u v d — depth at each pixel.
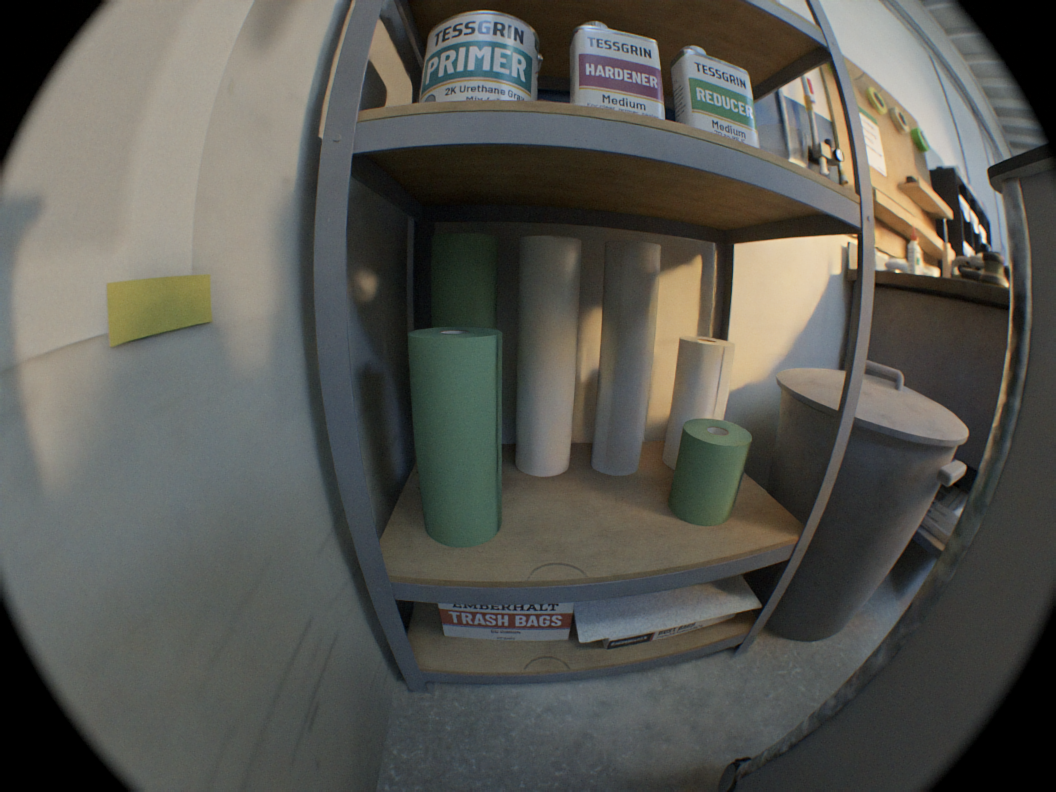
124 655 0.052
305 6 0.164
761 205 0.479
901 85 0.561
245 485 0.232
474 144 0.291
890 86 0.578
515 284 0.782
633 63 0.309
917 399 0.410
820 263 0.805
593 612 0.551
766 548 0.455
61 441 0.056
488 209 0.699
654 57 0.307
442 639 0.553
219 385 0.206
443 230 0.738
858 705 0.126
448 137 0.284
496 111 0.280
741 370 0.875
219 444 0.203
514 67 0.324
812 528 0.454
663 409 0.887
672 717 0.434
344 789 0.194
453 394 0.424
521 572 0.442
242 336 0.235
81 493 0.065
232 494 0.213
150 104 0.070
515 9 0.378
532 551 0.485
